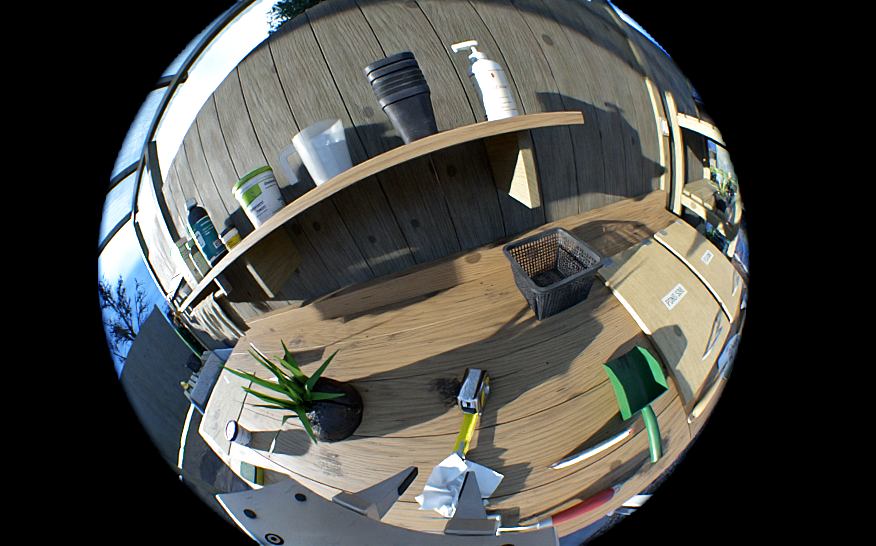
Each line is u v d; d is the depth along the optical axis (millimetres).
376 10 189
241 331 489
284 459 249
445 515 129
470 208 526
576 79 280
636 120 290
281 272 484
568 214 528
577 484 99
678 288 209
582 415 200
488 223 550
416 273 583
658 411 96
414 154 252
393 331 543
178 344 1560
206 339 1021
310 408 293
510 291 509
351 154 438
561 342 335
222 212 476
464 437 256
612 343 268
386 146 433
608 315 318
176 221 444
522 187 329
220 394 465
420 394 364
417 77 222
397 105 251
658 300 239
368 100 362
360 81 330
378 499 54
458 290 590
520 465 181
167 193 350
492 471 187
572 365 285
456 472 200
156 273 608
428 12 204
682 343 131
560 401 244
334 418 293
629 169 410
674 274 239
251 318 767
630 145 358
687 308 160
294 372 319
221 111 272
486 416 281
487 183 488
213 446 210
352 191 492
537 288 331
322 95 338
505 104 250
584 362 276
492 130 231
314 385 337
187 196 401
